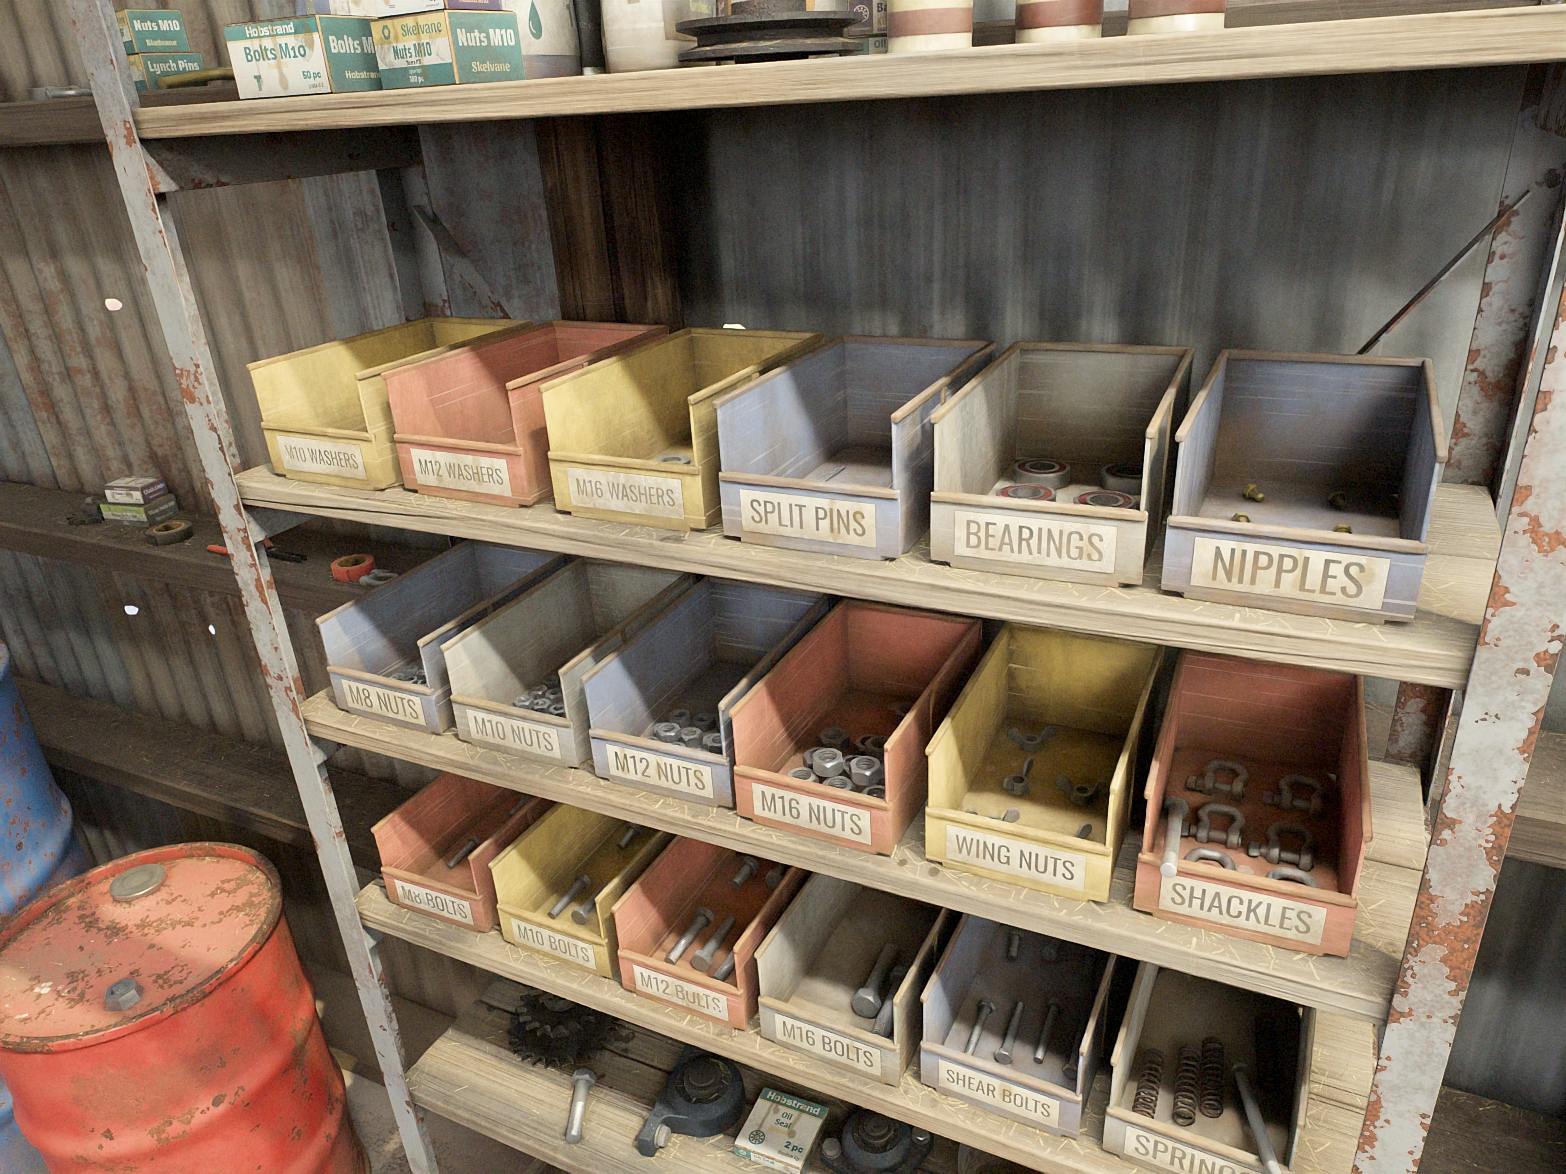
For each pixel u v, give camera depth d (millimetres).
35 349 1749
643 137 1045
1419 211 878
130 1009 1358
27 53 1505
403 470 883
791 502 720
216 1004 1388
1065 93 954
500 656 1013
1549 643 533
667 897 1061
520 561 1159
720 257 1149
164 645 1941
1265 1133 790
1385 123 852
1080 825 790
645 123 1042
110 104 818
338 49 756
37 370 1796
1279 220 913
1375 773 869
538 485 842
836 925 1072
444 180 1268
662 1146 1163
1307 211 912
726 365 953
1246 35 493
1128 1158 829
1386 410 740
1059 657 921
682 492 764
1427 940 623
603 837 1212
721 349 949
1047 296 1034
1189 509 679
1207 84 900
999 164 991
